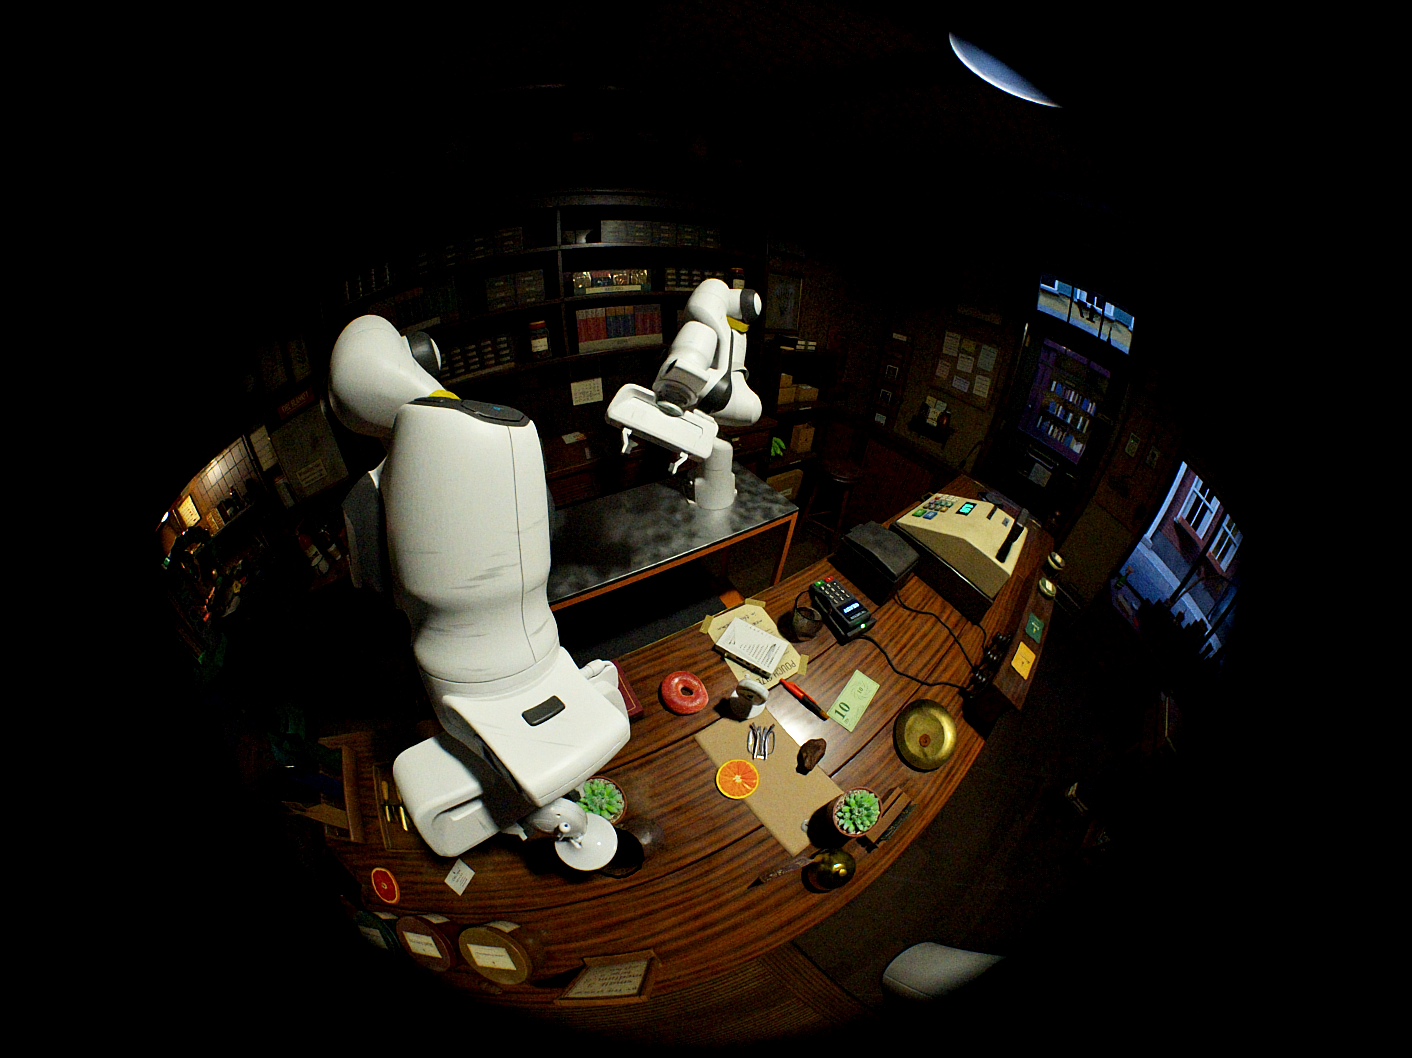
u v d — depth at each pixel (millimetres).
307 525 889
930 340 2147
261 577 502
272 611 528
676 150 918
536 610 137
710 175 955
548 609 155
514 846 270
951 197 1081
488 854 240
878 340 2479
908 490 1750
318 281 348
